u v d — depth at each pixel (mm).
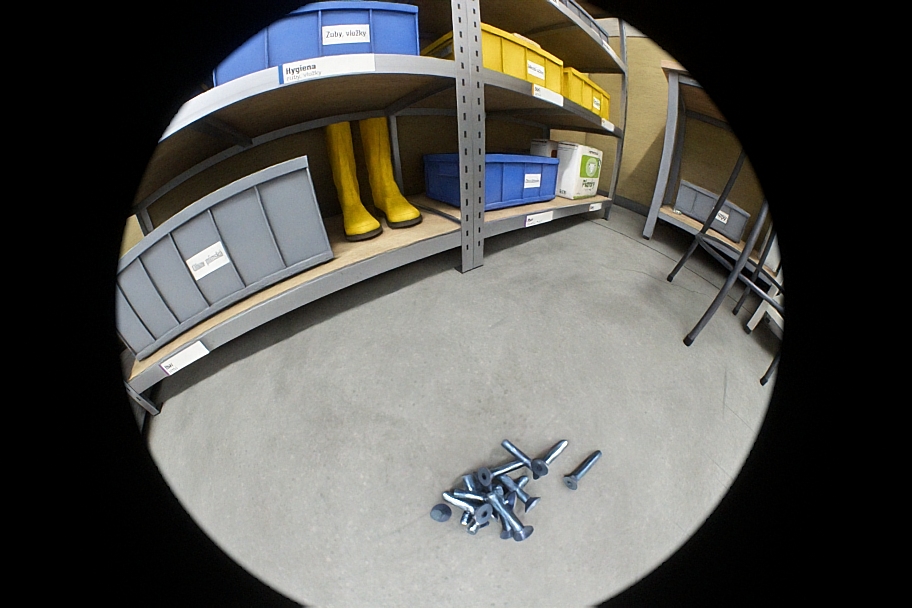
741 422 154
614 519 147
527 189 651
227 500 145
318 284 378
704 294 465
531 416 283
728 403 197
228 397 289
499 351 379
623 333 384
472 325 432
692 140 606
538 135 1039
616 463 205
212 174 385
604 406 275
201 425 227
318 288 382
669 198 907
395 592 107
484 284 537
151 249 158
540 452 241
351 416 292
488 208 600
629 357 337
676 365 300
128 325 145
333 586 100
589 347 368
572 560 122
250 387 315
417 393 324
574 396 298
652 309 432
